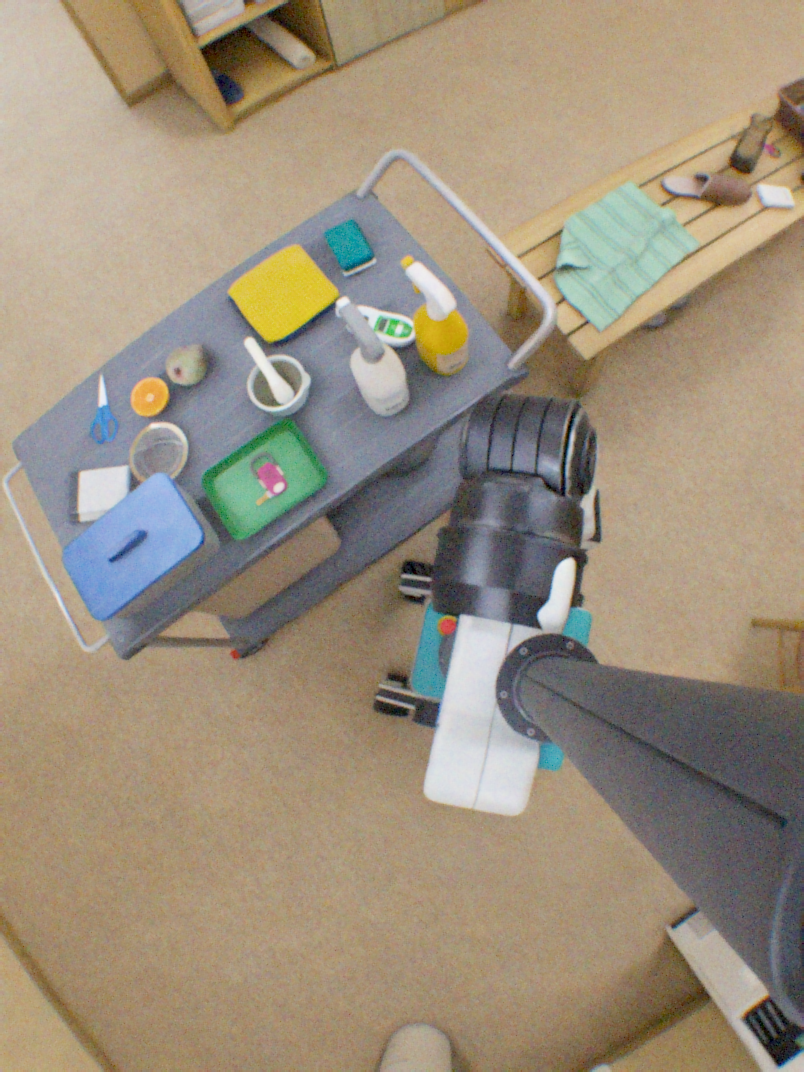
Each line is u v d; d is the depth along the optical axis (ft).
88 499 3.911
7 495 4.067
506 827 6.089
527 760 1.767
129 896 6.393
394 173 7.126
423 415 3.783
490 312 6.765
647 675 0.756
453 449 6.054
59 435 4.046
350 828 6.254
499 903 5.988
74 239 7.546
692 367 6.450
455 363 3.644
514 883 6.001
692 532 6.245
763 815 0.281
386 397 3.507
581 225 5.249
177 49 6.166
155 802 6.498
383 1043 5.884
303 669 6.508
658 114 6.891
